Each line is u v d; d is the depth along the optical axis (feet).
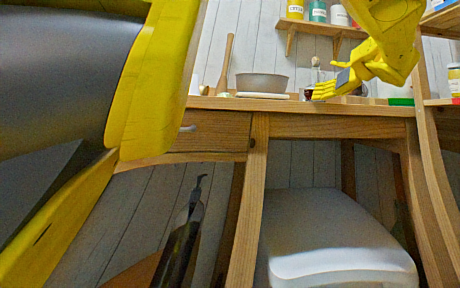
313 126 2.602
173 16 0.864
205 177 3.626
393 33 1.502
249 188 2.209
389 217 4.152
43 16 0.797
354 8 1.432
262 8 4.958
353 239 2.550
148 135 0.739
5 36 0.733
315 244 2.420
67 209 0.799
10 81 0.692
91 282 3.249
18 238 0.729
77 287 3.235
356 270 2.245
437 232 2.564
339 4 5.135
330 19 5.322
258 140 2.384
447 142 3.512
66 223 0.843
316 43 4.999
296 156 4.082
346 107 2.669
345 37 5.190
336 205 3.219
